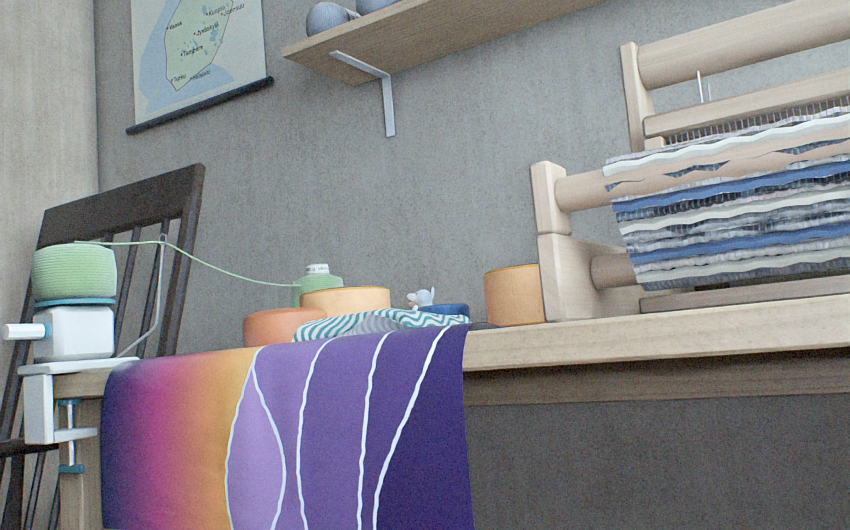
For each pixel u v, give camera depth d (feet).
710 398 3.482
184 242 4.262
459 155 4.307
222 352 2.336
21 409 5.380
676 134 2.553
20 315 5.474
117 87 6.127
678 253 1.801
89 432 2.758
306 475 2.015
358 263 4.661
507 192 4.122
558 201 1.849
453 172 4.322
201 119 5.544
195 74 5.590
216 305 5.332
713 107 2.459
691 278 1.841
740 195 1.667
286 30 5.125
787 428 3.300
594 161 3.860
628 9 3.815
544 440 3.913
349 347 2.025
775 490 3.310
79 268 2.751
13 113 5.648
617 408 3.715
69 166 5.978
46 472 5.466
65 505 2.850
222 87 5.421
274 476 2.071
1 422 4.736
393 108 4.588
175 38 5.743
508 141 4.139
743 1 3.513
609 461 3.720
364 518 1.902
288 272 4.978
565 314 1.801
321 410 2.010
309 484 2.007
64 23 6.123
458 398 1.782
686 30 3.649
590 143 3.878
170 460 2.314
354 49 4.189
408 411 1.854
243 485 2.127
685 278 1.847
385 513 1.868
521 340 1.761
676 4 3.684
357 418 1.938
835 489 3.184
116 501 2.442
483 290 4.165
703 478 3.477
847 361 3.014
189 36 5.655
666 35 3.701
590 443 3.778
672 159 1.699
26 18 5.845
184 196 4.390
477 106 4.262
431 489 1.800
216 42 5.486
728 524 3.406
